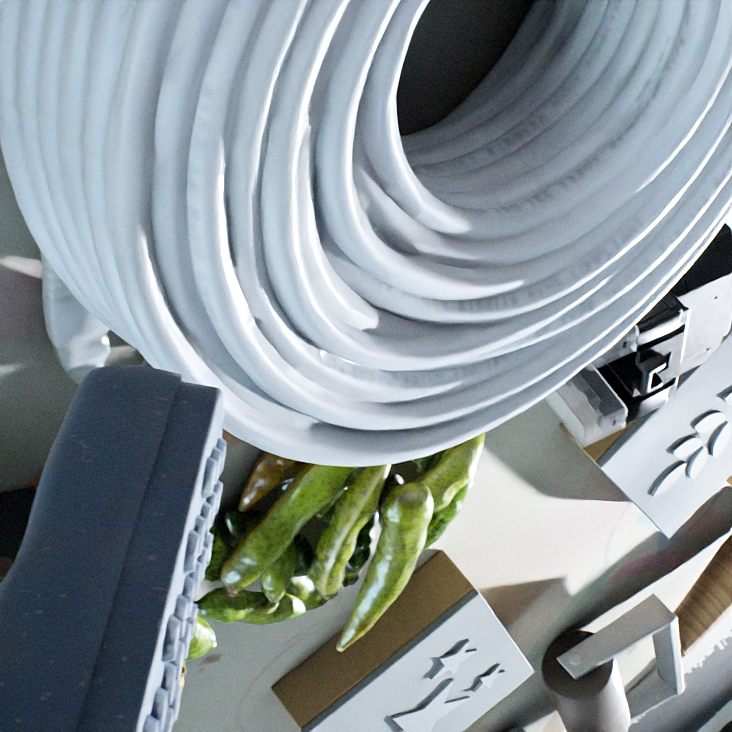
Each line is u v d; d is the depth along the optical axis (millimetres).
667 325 301
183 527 77
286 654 387
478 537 413
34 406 251
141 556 74
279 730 421
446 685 422
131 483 79
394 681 395
